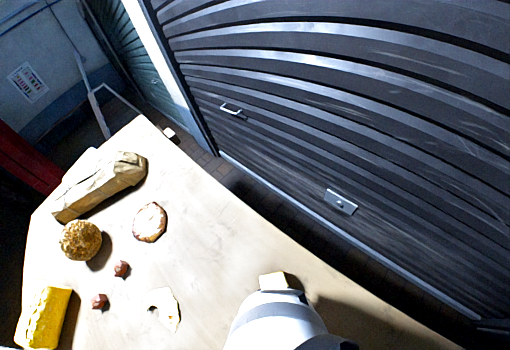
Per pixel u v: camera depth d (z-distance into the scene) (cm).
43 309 14.7
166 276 23.8
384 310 15.7
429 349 10.7
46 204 42.9
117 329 18.0
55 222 36.0
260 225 27.4
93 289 22.7
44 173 129.5
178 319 19.1
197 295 21.5
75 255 22.6
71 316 18.8
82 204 32.7
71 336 16.2
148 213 31.4
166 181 37.6
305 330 7.2
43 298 15.7
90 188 32.5
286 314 8.6
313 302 18.7
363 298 17.4
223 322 18.7
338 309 17.4
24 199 119.8
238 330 8.2
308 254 23.0
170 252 26.6
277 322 7.9
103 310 20.1
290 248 24.1
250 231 27.0
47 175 132.9
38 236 33.4
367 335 14.3
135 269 25.0
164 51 75.6
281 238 25.3
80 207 32.9
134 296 21.8
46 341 12.3
